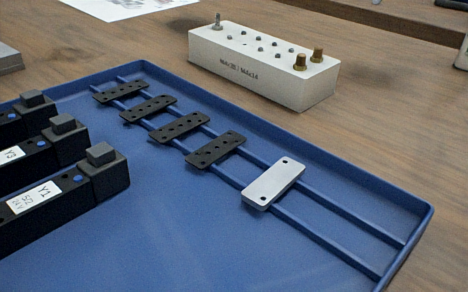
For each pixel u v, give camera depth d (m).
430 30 0.702
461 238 0.276
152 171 0.316
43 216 0.249
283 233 0.267
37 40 0.552
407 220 0.283
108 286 0.228
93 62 0.497
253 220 0.276
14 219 0.234
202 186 0.304
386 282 0.224
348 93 0.456
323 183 0.313
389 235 0.261
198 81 0.465
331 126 0.393
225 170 0.321
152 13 0.679
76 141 0.311
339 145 0.366
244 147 0.350
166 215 0.276
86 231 0.261
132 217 0.273
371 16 0.763
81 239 0.255
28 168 0.290
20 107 0.334
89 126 0.367
